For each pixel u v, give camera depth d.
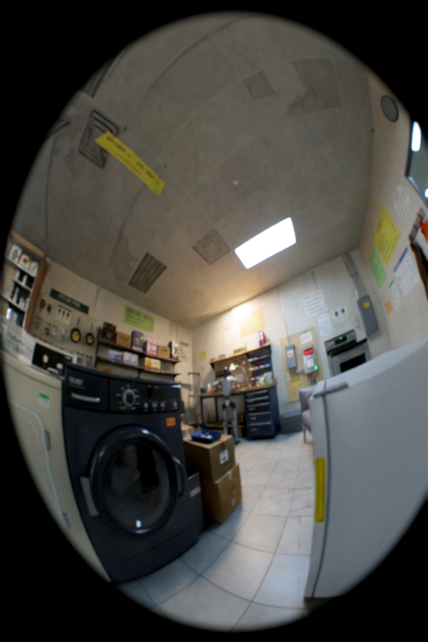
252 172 1.448
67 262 1.412
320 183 1.483
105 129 0.444
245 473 1.377
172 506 0.435
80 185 0.710
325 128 0.815
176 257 2.446
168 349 3.667
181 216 1.819
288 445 1.855
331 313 2.764
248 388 2.762
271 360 3.352
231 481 0.889
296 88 0.520
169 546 0.304
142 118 0.615
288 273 3.310
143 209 1.532
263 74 0.459
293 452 1.583
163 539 0.309
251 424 2.553
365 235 1.997
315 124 0.819
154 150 0.974
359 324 2.323
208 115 0.830
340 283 2.735
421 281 0.633
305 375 2.822
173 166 1.215
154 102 0.532
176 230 1.992
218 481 0.791
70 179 0.520
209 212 1.867
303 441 1.796
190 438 1.091
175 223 1.887
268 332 3.567
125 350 2.726
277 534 0.467
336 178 1.347
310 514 0.524
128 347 2.583
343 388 0.269
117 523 0.173
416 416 0.092
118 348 2.561
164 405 0.670
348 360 1.778
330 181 1.416
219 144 1.124
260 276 3.307
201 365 4.588
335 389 0.283
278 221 2.110
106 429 0.360
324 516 0.183
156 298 3.344
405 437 0.103
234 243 2.430
